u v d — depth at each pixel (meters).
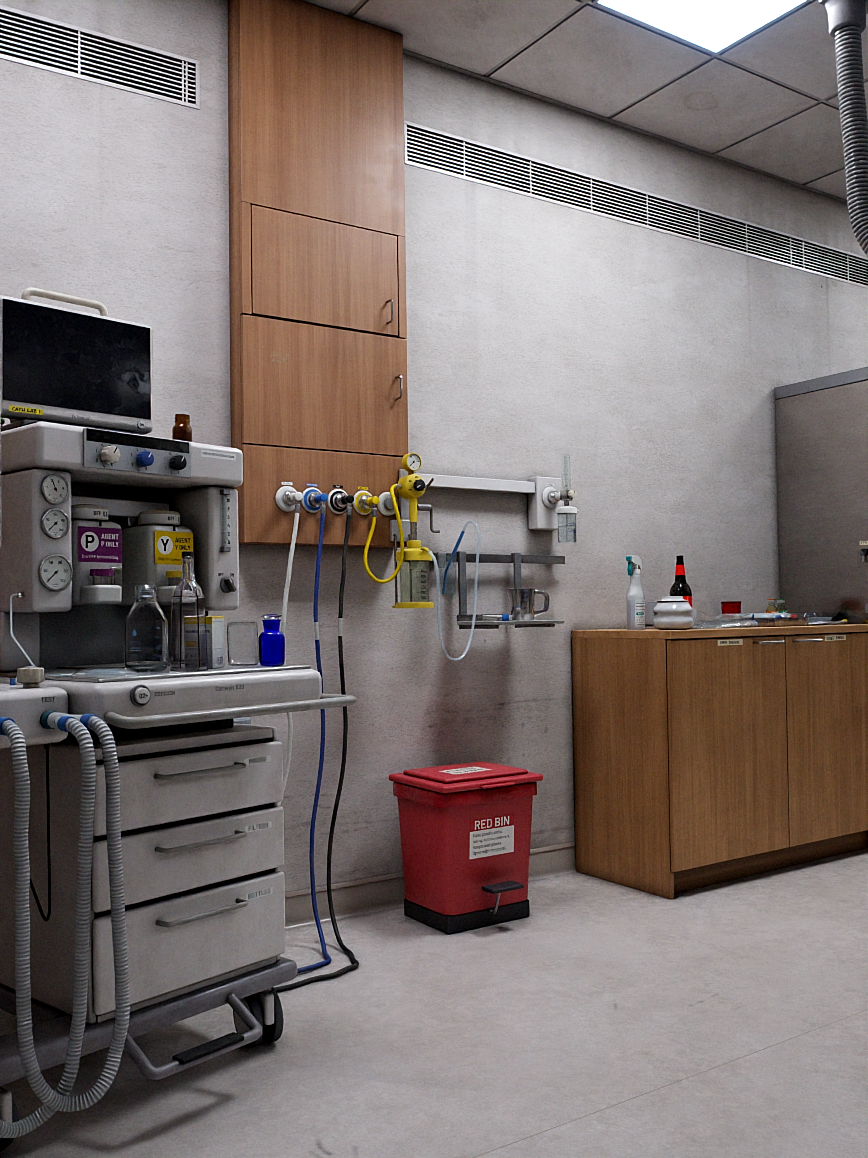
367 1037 2.374
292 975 2.320
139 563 2.350
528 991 2.649
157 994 2.056
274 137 3.168
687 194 4.322
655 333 4.192
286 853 3.229
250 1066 2.227
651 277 4.189
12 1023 2.478
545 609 3.565
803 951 2.917
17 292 2.835
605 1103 2.033
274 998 2.331
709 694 3.572
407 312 3.536
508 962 2.872
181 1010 2.093
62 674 2.033
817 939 3.020
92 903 1.967
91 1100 1.701
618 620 4.032
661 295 4.218
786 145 4.313
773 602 4.226
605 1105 2.025
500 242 3.767
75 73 2.934
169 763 2.093
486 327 3.720
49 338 2.265
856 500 4.240
